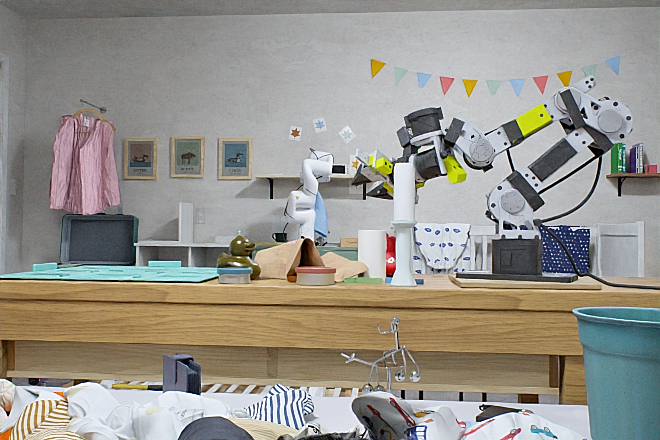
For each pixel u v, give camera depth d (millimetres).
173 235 4885
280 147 4824
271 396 846
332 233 4777
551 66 4658
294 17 4834
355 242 4366
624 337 748
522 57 4678
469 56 4712
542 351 1122
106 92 4954
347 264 1338
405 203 1171
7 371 1236
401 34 4760
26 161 5001
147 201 4908
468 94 4701
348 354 1178
